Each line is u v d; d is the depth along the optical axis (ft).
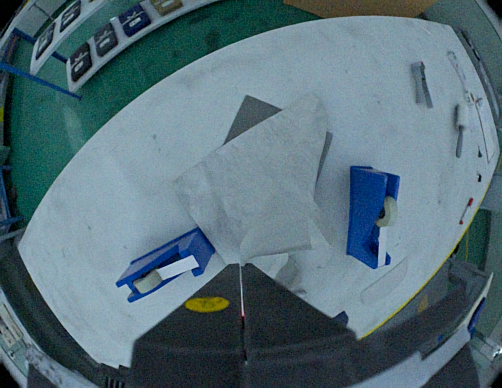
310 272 1.241
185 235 1.121
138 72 3.400
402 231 1.285
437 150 1.244
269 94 1.086
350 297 1.307
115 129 1.022
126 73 3.362
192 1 2.829
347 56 1.087
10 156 2.936
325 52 1.073
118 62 3.280
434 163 1.254
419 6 1.449
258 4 3.385
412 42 1.100
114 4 2.812
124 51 3.249
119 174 1.061
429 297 4.235
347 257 1.255
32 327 2.212
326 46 1.067
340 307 1.311
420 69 1.066
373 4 2.260
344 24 1.047
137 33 2.828
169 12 2.804
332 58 1.082
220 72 1.043
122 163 1.055
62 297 1.104
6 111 2.486
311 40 1.054
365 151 1.177
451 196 1.325
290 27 1.030
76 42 2.868
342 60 1.089
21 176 3.173
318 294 1.271
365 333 1.401
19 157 3.066
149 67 3.414
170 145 1.073
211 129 1.084
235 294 0.179
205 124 1.078
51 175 3.403
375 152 1.185
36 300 3.061
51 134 3.250
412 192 1.254
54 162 3.377
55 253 1.057
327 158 1.160
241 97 1.075
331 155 1.160
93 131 3.455
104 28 2.501
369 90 1.130
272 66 1.064
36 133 3.125
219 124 1.085
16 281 2.574
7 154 2.647
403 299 1.399
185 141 1.079
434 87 1.175
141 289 0.806
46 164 3.335
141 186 1.084
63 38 1.326
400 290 1.373
